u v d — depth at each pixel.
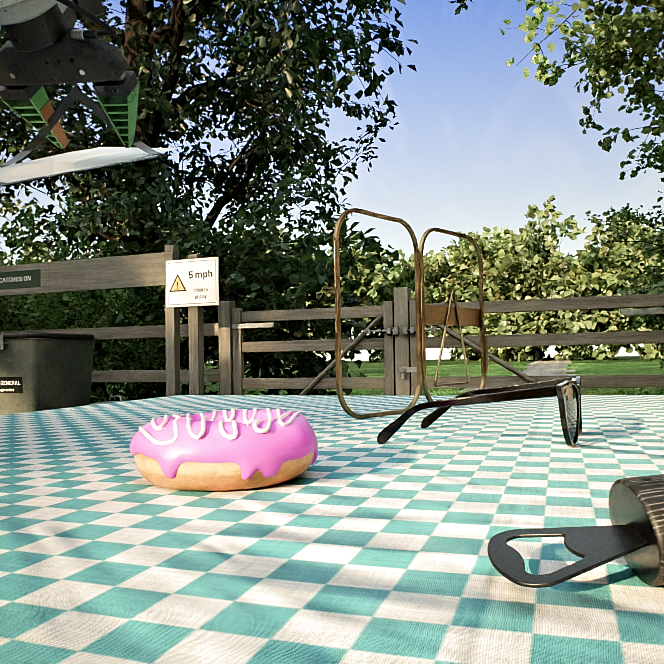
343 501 0.307
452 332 3.915
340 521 0.270
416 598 0.183
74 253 10.518
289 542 0.241
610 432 0.539
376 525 0.263
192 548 0.235
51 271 4.691
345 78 7.663
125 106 0.692
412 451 0.461
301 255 4.585
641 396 0.939
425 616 0.170
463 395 0.598
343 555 0.224
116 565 0.216
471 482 0.346
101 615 0.173
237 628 0.164
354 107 10.738
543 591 0.185
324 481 0.357
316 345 4.212
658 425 0.579
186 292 4.174
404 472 0.380
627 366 28.229
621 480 0.193
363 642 0.155
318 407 0.869
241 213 4.687
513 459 0.416
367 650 0.151
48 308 5.240
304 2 7.420
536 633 0.157
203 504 0.306
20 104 0.714
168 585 0.196
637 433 0.528
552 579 0.170
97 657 0.148
